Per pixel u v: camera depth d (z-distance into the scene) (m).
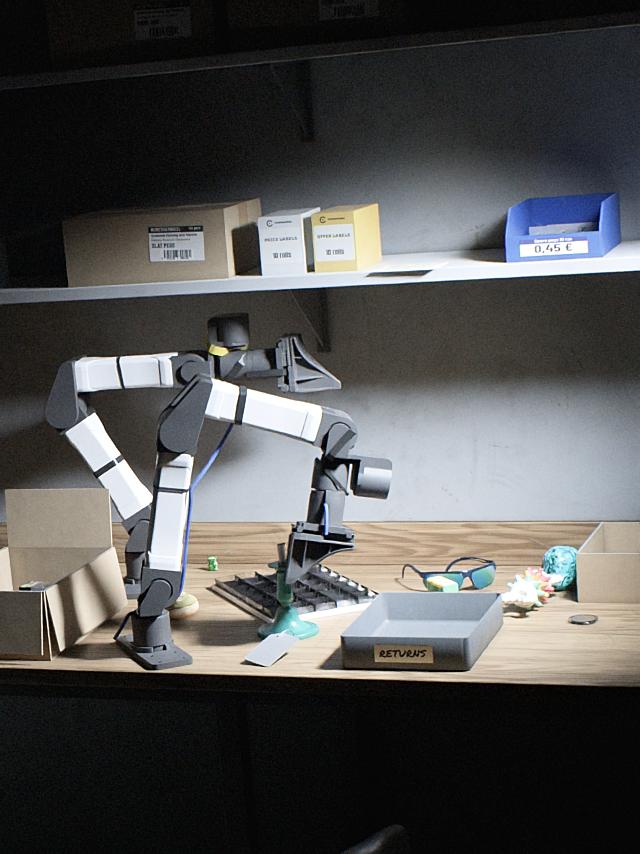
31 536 3.863
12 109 4.044
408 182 3.759
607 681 3.146
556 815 3.954
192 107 3.892
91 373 3.893
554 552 3.650
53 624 3.551
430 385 3.835
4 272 4.008
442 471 3.866
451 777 4.023
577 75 3.591
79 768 4.365
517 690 3.191
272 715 4.149
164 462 3.438
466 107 3.683
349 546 3.440
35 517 3.854
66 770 4.380
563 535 3.794
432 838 4.072
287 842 4.206
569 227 3.600
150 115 3.930
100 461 3.935
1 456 4.244
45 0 3.960
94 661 3.536
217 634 3.615
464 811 4.030
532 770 3.951
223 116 3.871
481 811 4.015
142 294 3.771
